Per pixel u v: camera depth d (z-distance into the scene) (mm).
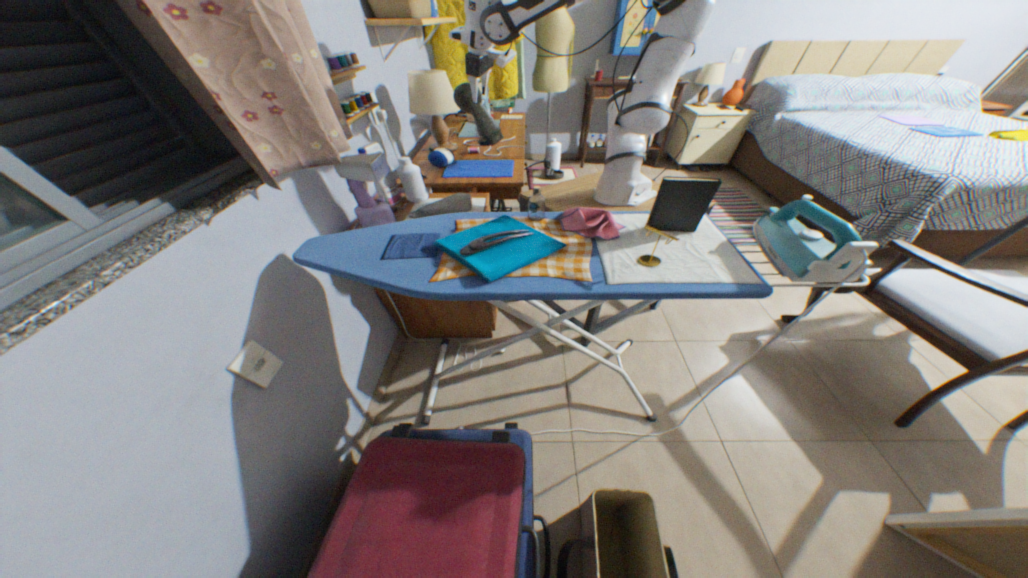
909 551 901
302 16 647
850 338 1487
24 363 378
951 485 1025
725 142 2823
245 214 676
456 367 1235
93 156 536
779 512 973
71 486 416
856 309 1631
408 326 1419
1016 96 2820
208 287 596
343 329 1027
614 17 2429
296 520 814
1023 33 2512
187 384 558
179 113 654
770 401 1250
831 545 912
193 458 567
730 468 1068
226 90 533
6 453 365
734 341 1478
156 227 520
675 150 3047
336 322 990
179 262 547
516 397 1270
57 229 428
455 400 1261
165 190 577
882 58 2575
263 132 597
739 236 2155
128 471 475
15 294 386
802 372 1349
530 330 1028
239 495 656
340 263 681
